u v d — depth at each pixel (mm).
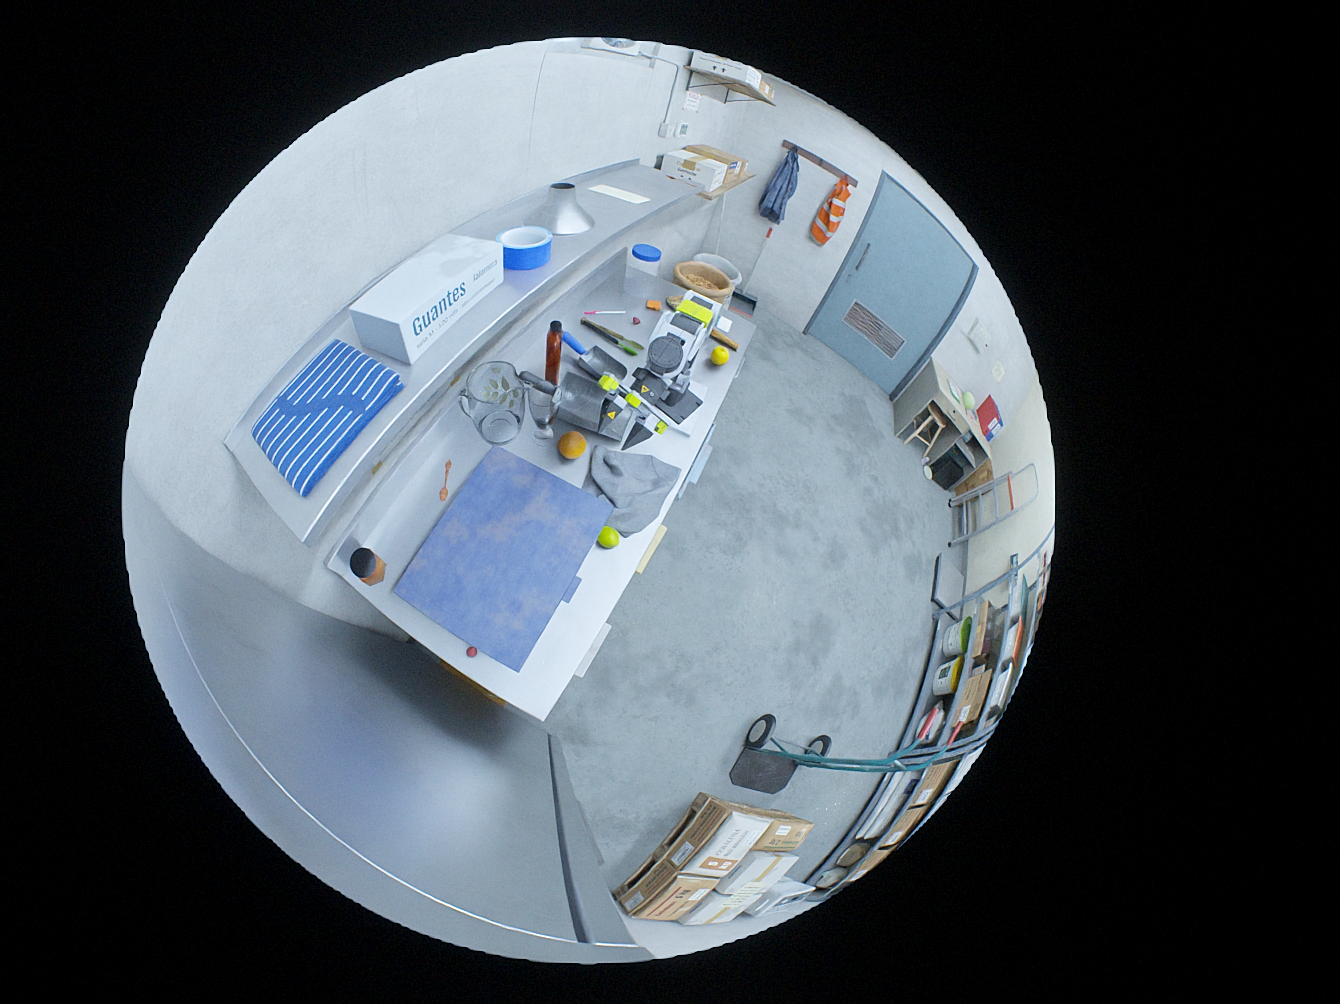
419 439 953
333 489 407
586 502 903
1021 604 796
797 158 1437
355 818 167
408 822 220
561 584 823
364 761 288
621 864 1244
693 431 1157
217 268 187
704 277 2098
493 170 566
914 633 1873
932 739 1217
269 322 371
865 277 2074
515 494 892
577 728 1573
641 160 1004
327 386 454
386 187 392
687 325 679
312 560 756
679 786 1473
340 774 223
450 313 504
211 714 113
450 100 292
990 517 1855
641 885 1057
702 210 2087
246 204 138
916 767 644
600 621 912
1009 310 674
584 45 230
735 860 949
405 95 195
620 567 970
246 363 367
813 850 1191
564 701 1621
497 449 934
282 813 91
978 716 844
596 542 989
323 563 794
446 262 478
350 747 295
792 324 2880
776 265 2499
